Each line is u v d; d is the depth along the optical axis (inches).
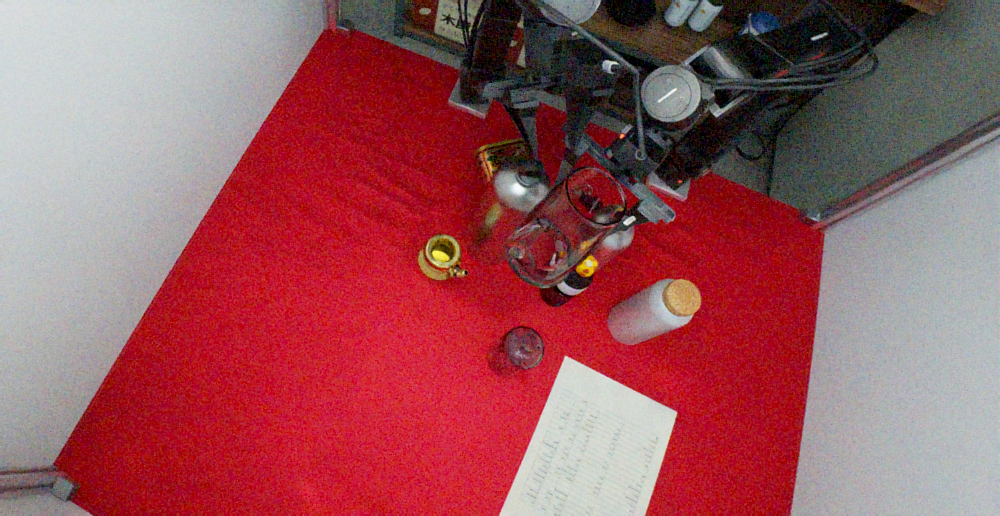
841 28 27.12
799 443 34.43
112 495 32.51
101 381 35.45
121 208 30.44
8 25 18.93
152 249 35.59
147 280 36.50
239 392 35.67
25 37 19.86
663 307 31.51
